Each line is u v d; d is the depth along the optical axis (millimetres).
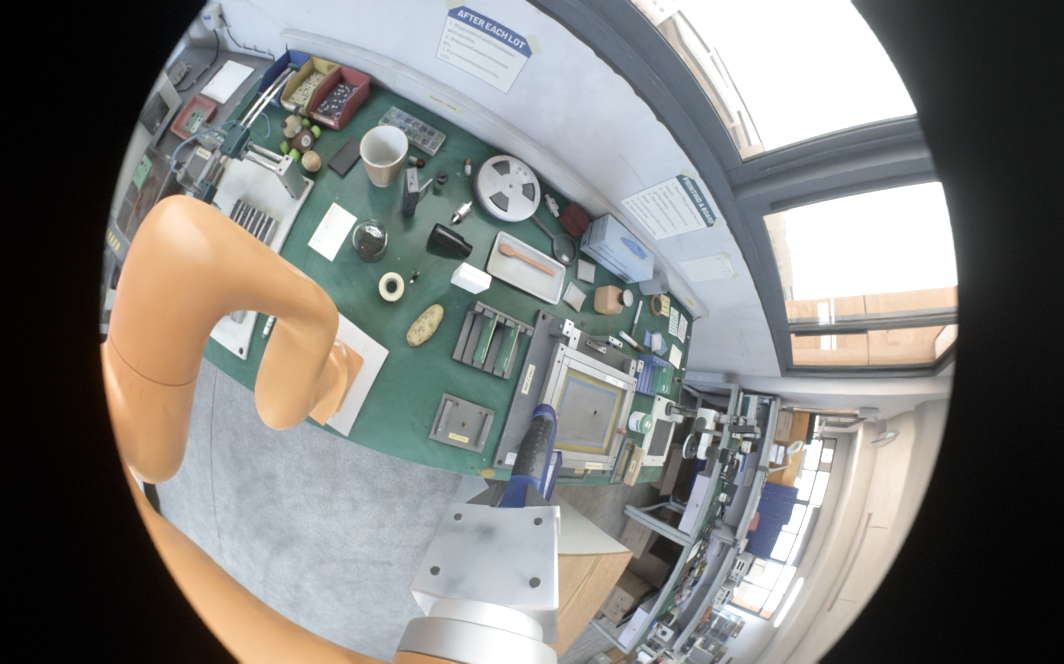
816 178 275
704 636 2543
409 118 515
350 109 414
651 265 785
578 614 705
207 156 183
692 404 2590
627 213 733
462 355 570
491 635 55
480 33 334
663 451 965
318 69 348
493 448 605
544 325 677
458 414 562
